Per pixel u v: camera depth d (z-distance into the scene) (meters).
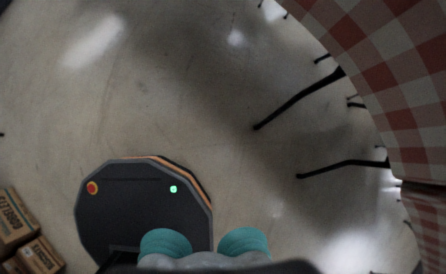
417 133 0.098
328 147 0.752
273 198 0.734
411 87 0.082
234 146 0.721
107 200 0.441
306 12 0.119
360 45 0.102
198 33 0.709
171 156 0.706
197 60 0.710
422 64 0.062
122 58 0.687
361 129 0.769
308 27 0.132
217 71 0.715
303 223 0.746
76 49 0.668
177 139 0.707
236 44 0.720
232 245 0.073
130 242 0.445
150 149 0.700
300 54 0.741
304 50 0.743
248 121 0.724
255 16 0.726
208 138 0.714
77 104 0.674
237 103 0.721
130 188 0.446
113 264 0.353
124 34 0.686
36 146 0.656
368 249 0.789
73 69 0.669
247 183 0.726
